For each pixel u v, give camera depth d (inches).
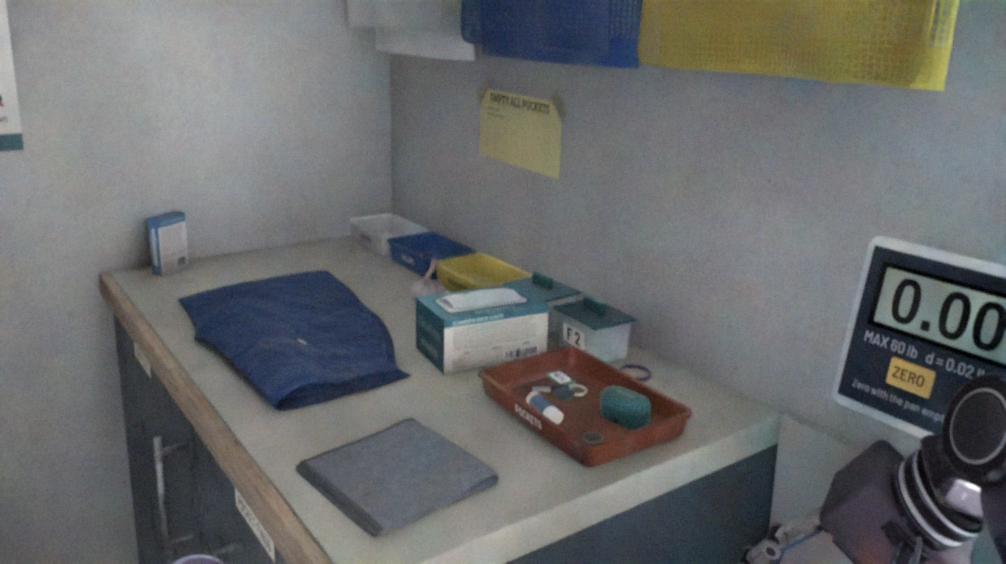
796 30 34.12
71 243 59.76
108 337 62.56
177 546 53.27
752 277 42.41
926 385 29.20
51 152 57.83
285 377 41.44
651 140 47.02
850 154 37.08
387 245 65.79
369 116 71.25
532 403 41.00
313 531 31.56
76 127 58.41
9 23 54.87
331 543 30.87
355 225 68.95
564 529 33.95
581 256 53.42
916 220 34.98
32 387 60.22
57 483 62.59
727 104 42.32
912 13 29.41
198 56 62.17
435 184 67.51
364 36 69.49
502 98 58.23
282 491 34.12
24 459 60.90
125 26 58.90
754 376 43.11
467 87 61.83
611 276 51.28
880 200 36.19
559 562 34.18
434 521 32.31
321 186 70.01
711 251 44.43
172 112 61.91
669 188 46.35
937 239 34.35
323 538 31.16
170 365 45.72
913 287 30.03
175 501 51.98
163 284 58.90
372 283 59.91
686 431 39.59
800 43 33.99
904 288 30.28
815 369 40.01
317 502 33.41
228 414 40.43
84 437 63.04
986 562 33.86
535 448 37.81
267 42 64.92
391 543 30.94
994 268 28.08
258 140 66.10
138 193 61.70
